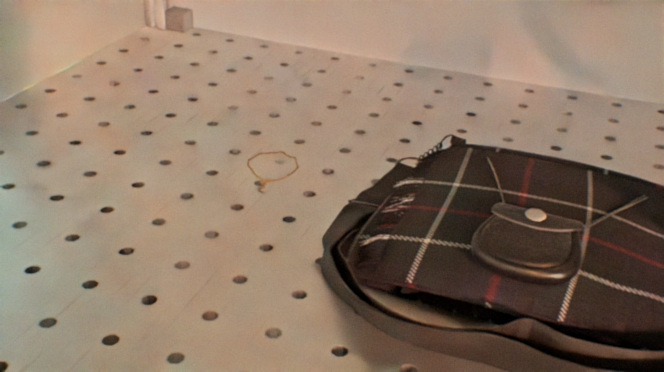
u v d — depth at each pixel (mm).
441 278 643
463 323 625
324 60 1096
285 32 1139
